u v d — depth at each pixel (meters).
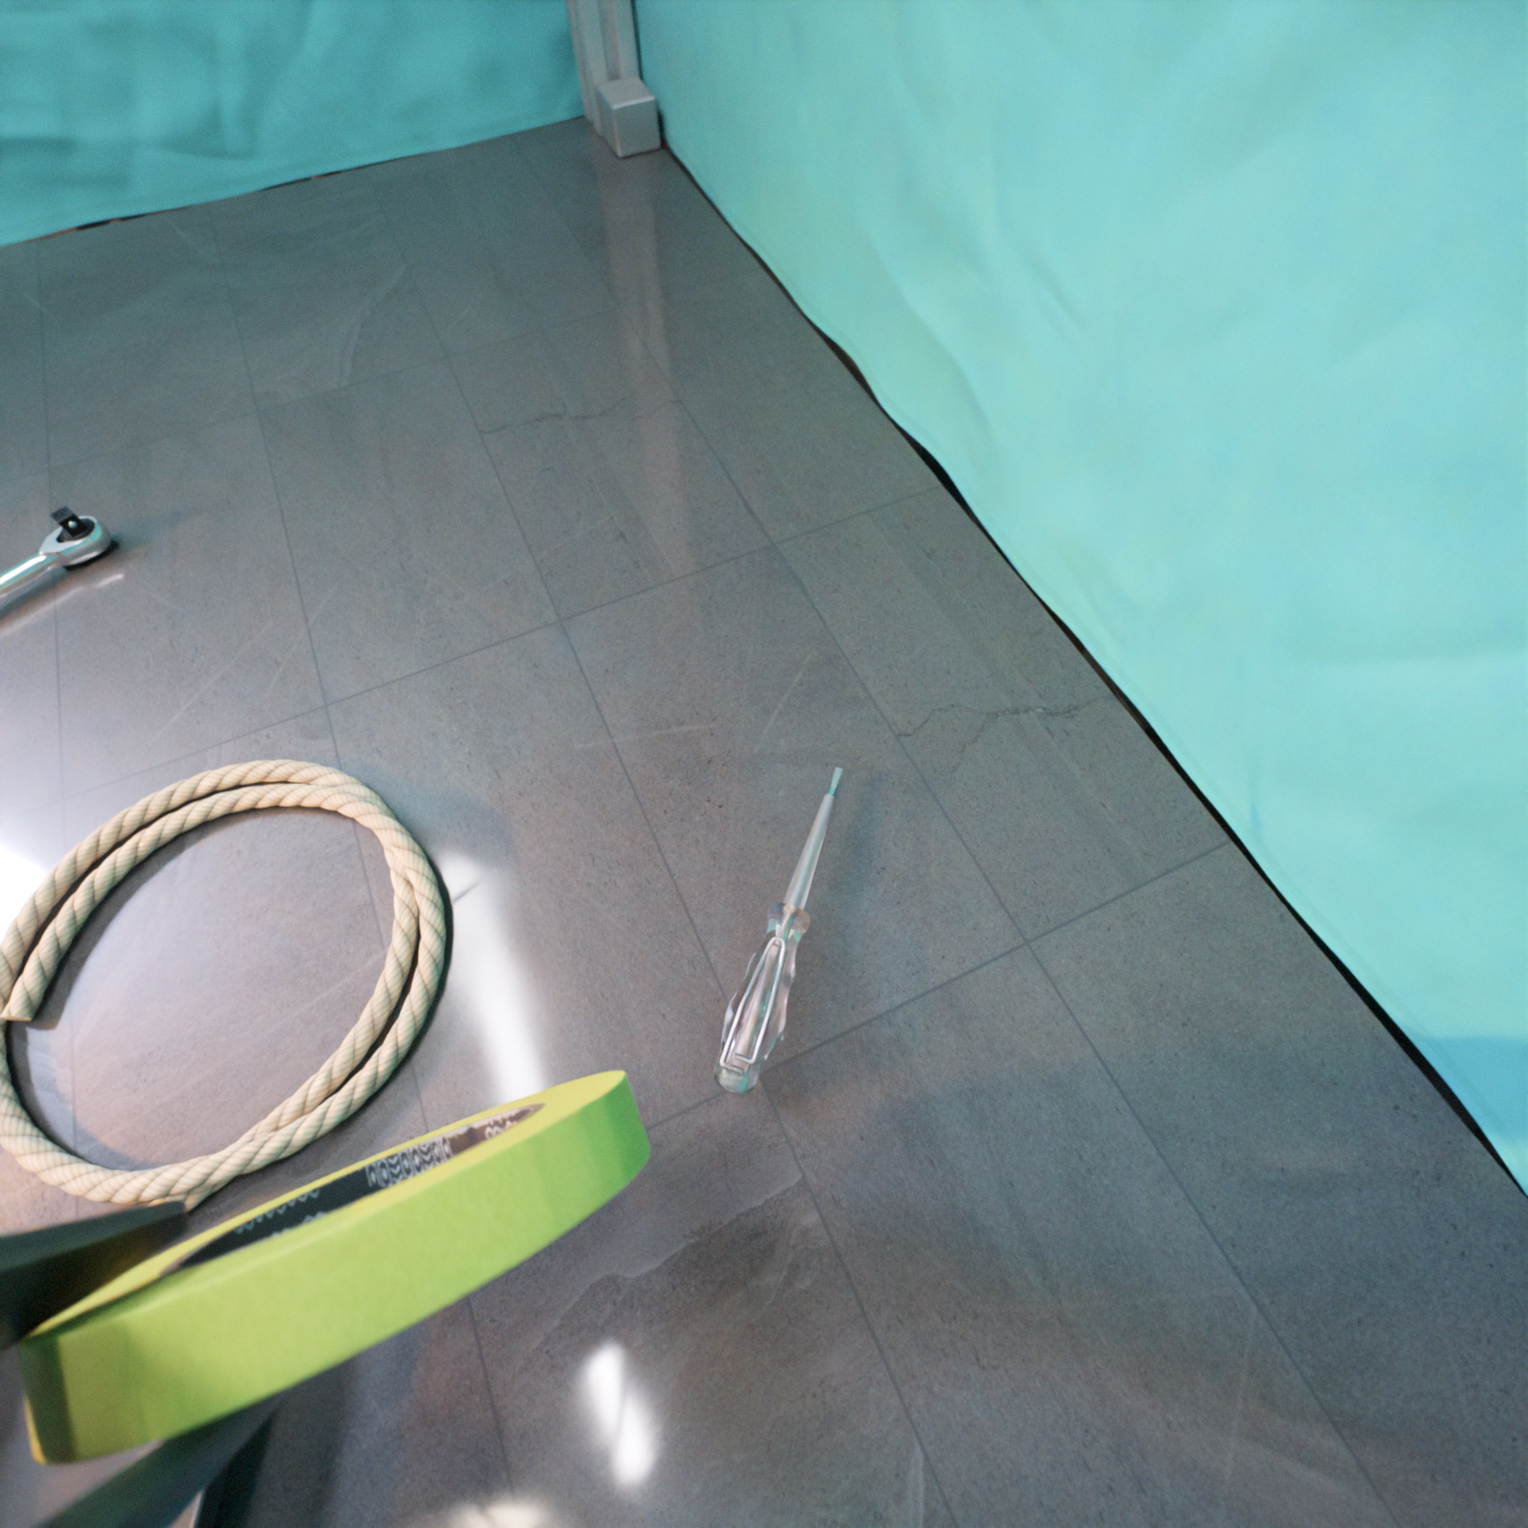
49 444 0.494
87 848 0.351
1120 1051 0.311
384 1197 0.150
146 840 0.353
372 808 0.347
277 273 0.581
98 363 0.533
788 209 0.514
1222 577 0.312
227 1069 0.314
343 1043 0.309
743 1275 0.278
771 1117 0.302
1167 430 0.309
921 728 0.384
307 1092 0.301
